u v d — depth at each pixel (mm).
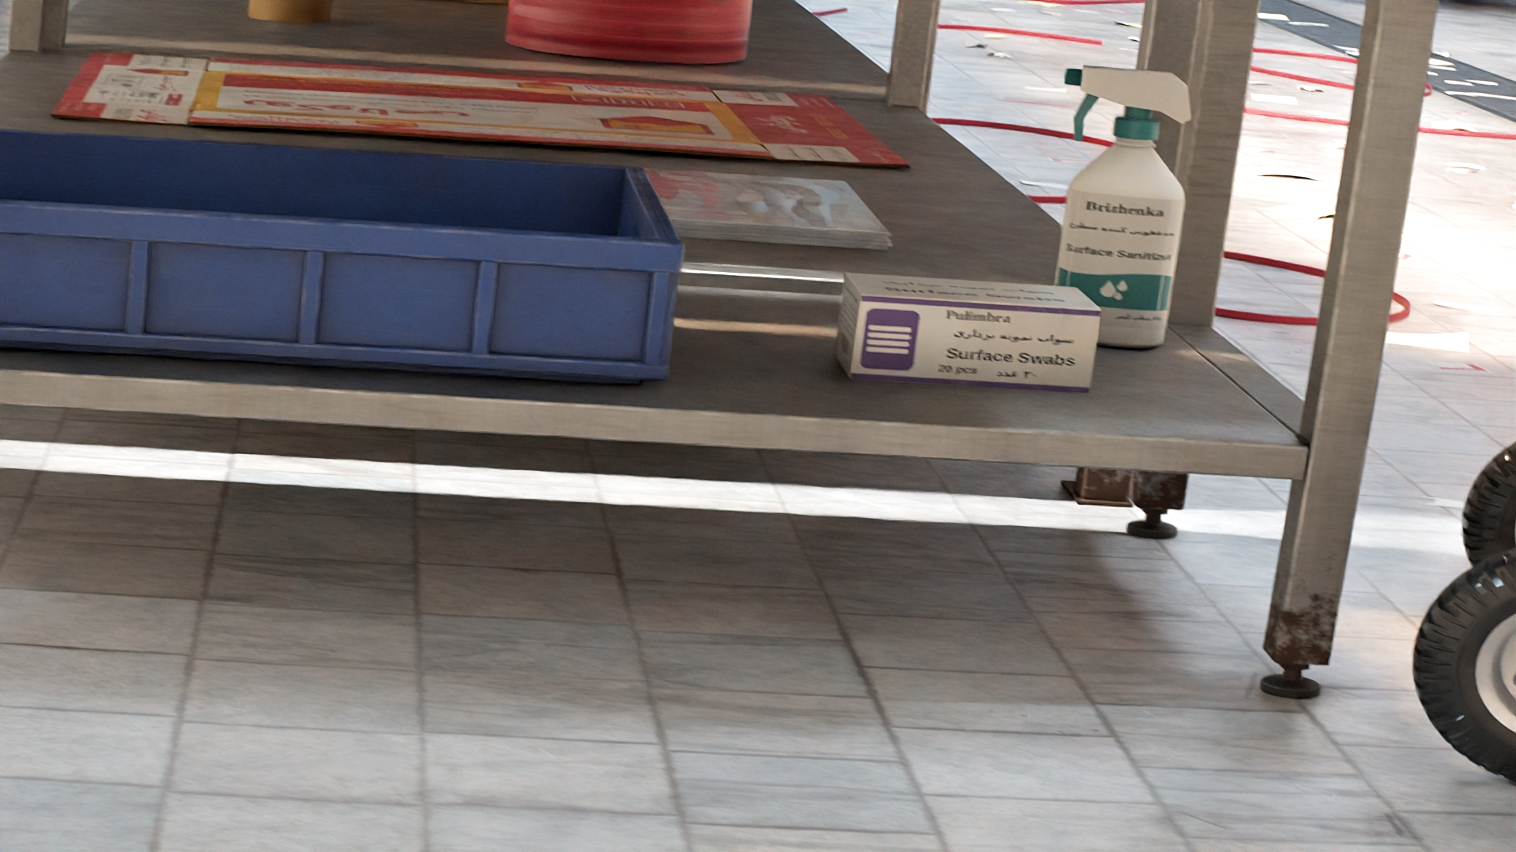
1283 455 2454
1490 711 2302
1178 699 2480
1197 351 2808
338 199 2788
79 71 4083
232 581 2593
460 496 2929
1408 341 4106
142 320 2414
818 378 2557
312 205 2787
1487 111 7062
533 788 2160
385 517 2833
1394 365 3936
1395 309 4344
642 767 2222
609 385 2468
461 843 2044
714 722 2335
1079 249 2765
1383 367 3917
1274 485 3234
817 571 2771
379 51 4594
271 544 2714
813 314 2828
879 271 3076
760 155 3751
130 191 2771
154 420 3125
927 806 2188
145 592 2541
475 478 3000
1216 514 3092
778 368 2583
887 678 2477
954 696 2444
